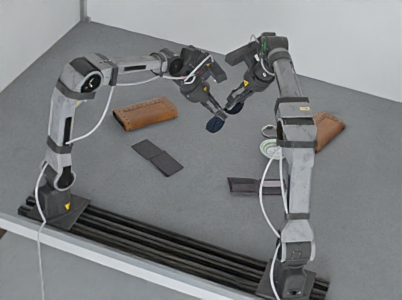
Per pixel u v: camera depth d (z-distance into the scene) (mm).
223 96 2498
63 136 1793
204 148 2259
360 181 2194
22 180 2068
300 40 2575
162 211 2018
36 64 2564
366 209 2094
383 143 2360
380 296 1830
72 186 2067
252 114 2427
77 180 2090
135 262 1871
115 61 1794
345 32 2494
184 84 1987
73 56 2626
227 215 2027
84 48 2677
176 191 2089
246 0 2561
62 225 1902
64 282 2551
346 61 2556
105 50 2677
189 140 2285
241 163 2215
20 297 2477
